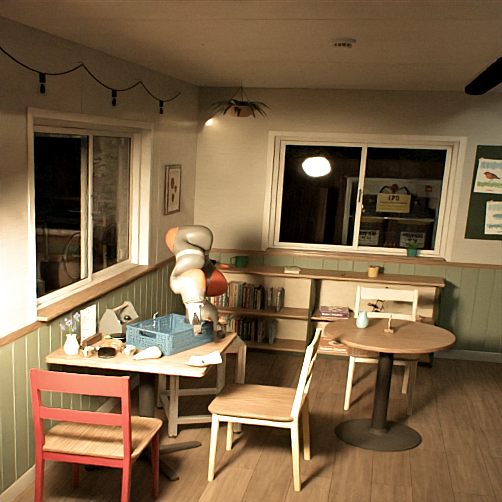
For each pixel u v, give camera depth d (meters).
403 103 5.064
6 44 2.649
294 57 3.470
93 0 2.253
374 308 5.339
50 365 3.300
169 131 4.707
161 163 4.612
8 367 2.910
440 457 3.648
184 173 5.161
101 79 3.534
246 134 5.323
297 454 3.190
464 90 4.909
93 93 3.458
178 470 3.401
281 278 5.517
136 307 4.410
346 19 2.429
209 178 5.456
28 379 3.095
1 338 2.830
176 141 4.885
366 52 3.213
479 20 2.363
